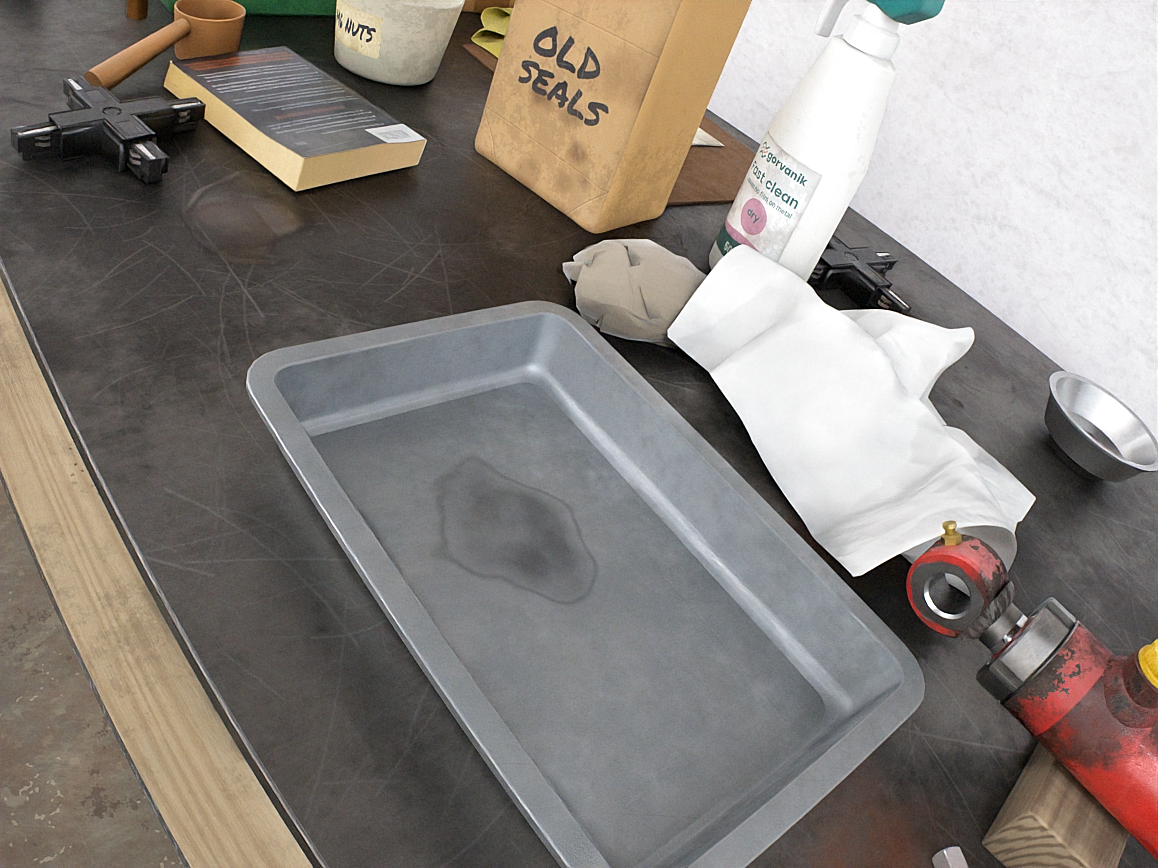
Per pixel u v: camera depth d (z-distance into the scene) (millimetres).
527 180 647
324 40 762
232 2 651
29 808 969
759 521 388
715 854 258
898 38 506
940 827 335
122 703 950
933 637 422
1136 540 561
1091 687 312
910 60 813
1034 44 719
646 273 518
